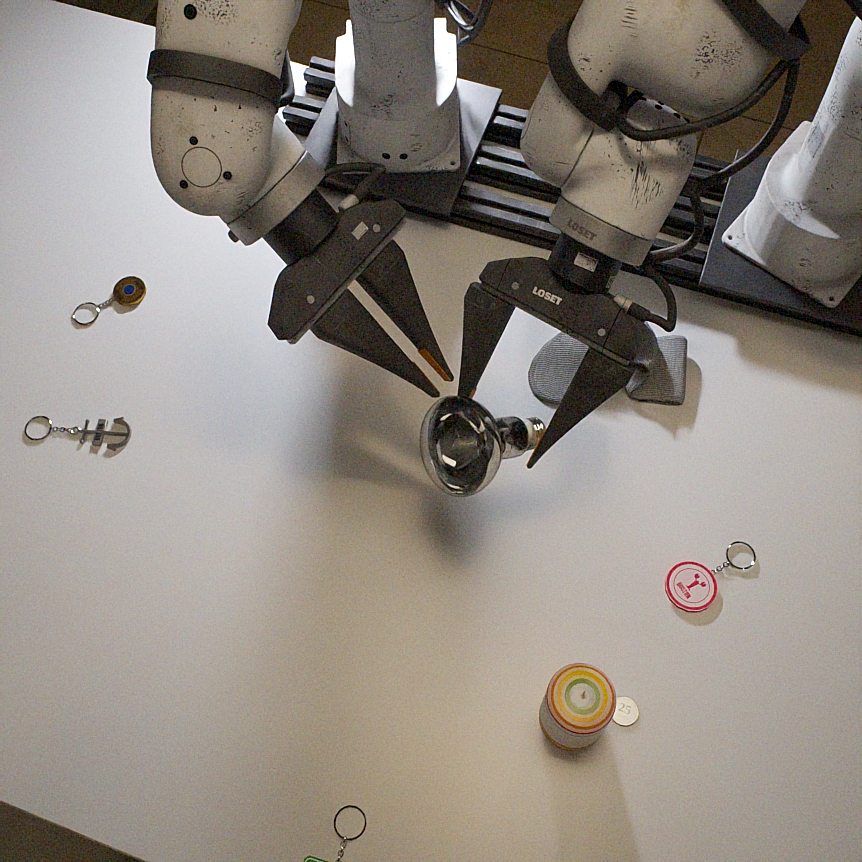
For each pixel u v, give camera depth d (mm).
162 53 600
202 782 832
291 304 716
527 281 776
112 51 1206
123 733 851
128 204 1102
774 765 828
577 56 665
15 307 1045
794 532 917
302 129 1130
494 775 829
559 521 927
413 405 984
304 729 849
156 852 808
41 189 1114
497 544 918
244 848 808
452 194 1052
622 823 810
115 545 926
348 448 965
